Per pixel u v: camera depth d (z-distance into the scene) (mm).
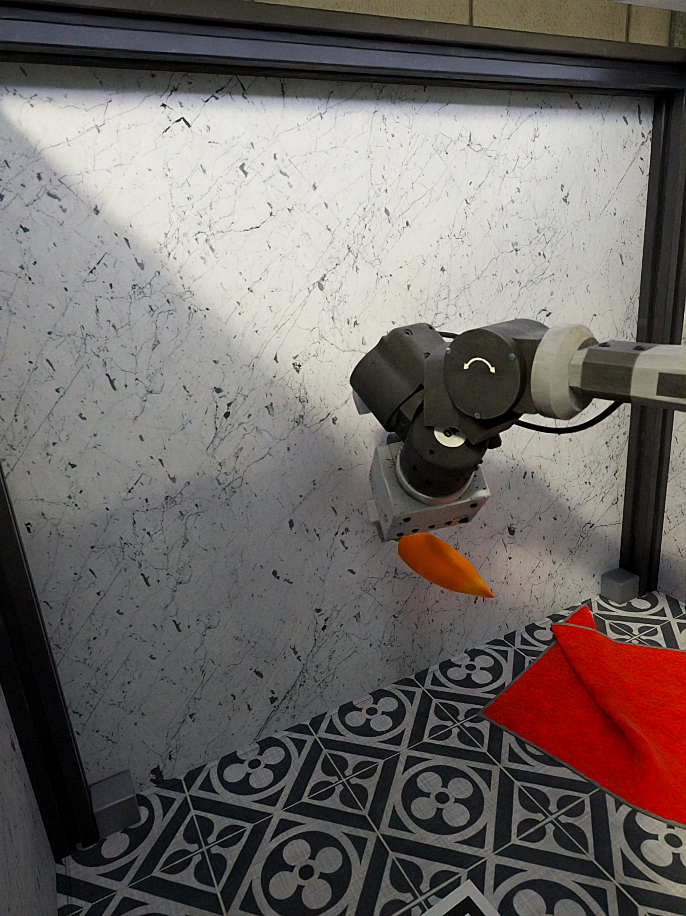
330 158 555
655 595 894
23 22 398
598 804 572
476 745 651
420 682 753
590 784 593
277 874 531
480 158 628
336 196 567
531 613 847
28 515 511
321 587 670
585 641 782
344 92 546
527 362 342
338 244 579
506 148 640
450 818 570
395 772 625
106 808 572
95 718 585
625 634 812
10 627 498
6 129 440
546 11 1100
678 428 820
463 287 658
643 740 613
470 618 792
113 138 472
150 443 544
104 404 517
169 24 444
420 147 594
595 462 830
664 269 749
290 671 679
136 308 510
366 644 721
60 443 509
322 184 558
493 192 646
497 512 767
